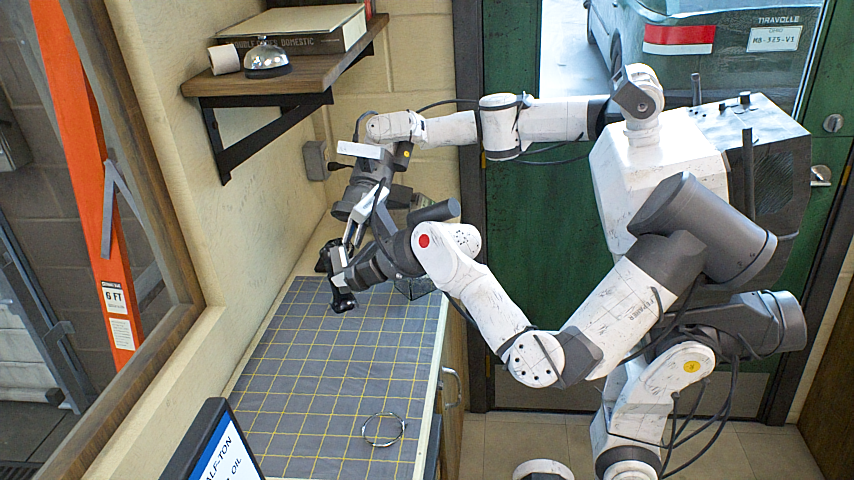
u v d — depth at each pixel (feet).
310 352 4.045
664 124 3.180
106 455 2.852
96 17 2.831
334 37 3.609
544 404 7.165
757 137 2.741
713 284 2.538
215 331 3.722
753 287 3.156
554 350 2.542
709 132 2.935
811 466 6.350
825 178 5.117
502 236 5.979
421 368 3.826
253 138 3.576
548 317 6.457
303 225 5.328
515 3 4.792
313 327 4.282
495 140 3.942
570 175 5.534
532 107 3.884
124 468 2.838
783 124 2.788
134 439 2.928
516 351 2.632
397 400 3.595
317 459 3.251
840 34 4.622
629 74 2.841
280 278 4.789
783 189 2.792
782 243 2.941
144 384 3.211
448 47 5.045
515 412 7.304
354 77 5.286
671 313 3.398
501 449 6.832
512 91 5.178
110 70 2.959
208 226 3.633
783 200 2.821
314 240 5.418
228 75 3.354
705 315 3.362
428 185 5.776
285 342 4.158
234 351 3.982
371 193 3.236
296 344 4.130
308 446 3.335
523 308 6.433
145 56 3.018
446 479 5.105
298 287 4.754
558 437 6.924
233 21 3.959
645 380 3.613
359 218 3.131
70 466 2.671
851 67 4.740
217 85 3.231
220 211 3.784
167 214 3.426
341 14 3.866
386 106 5.396
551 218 5.801
